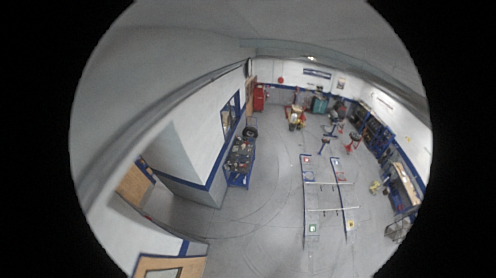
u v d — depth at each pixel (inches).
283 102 273.93
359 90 201.27
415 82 28.19
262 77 244.04
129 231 18.53
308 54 189.22
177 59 35.27
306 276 54.47
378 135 146.11
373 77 31.45
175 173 73.40
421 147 55.90
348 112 242.50
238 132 152.74
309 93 245.03
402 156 90.40
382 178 116.02
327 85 221.17
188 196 104.09
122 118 20.04
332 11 14.10
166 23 20.66
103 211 12.36
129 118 22.36
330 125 222.52
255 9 22.31
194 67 47.41
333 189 119.04
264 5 19.15
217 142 90.83
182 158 57.59
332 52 87.32
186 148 53.17
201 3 15.05
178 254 39.28
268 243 83.57
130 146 22.12
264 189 127.18
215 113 80.78
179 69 38.31
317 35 44.87
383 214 76.79
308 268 60.14
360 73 37.38
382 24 8.19
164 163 67.88
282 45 96.96
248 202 115.96
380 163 136.18
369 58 50.10
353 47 42.05
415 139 67.06
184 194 103.32
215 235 88.44
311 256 68.59
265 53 207.37
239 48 104.31
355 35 23.22
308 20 25.71
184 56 38.41
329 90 227.10
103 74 11.41
